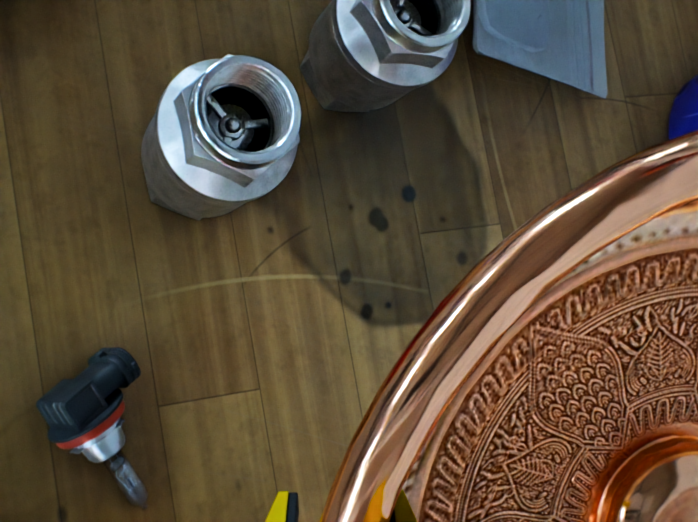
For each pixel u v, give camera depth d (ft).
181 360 1.537
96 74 1.565
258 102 1.406
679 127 1.900
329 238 1.656
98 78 1.565
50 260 1.493
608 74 1.912
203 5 1.646
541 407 0.836
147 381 1.513
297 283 1.623
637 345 0.847
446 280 1.718
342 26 1.487
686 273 0.844
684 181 0.671
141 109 1.580
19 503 1.422
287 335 1.603
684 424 0.881
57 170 1.519
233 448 1.542
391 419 0.658
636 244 0.823
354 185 1.687
